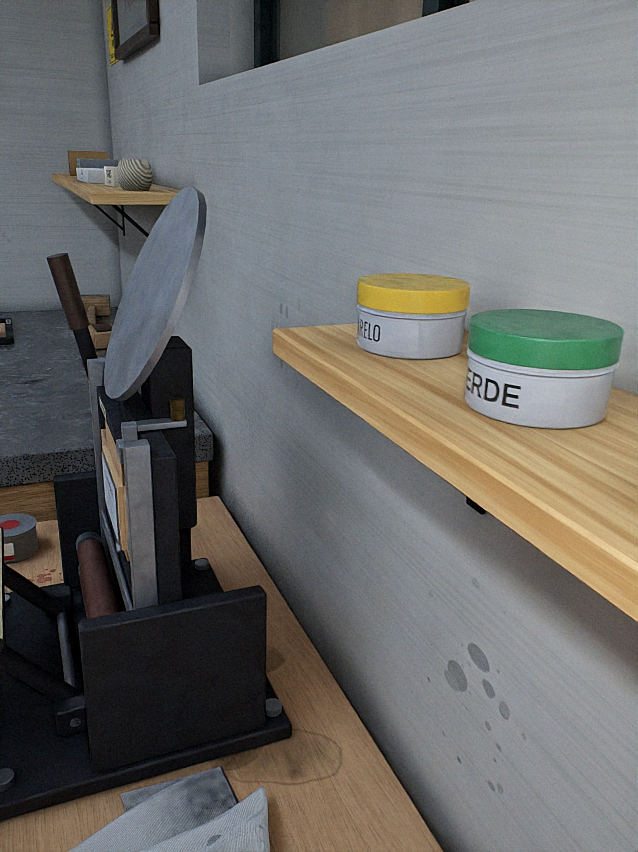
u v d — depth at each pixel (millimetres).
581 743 547
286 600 1182
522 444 373
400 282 537
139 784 785
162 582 748
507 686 628
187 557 1145
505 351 388
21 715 845
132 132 2038
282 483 1138
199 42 1322
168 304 728
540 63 511
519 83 533
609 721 517
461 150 608
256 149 1085
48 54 2277
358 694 941
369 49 735
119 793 774
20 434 1403
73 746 803
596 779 536
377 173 746
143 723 769
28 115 2309
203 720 797
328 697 917
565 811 574
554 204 512
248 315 1211
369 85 743
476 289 608
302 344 559
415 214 686
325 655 1040
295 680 945
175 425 772
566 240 505
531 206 535
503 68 548
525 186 538
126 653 733
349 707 902
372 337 531
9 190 2355
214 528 1322
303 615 1111
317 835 732
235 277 1258
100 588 924
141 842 715
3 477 1311
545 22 503
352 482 887
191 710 787
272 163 1028
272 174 1033
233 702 805
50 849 711
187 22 1370
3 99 2270
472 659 675
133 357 781
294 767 812
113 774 771
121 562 909
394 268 734
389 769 813
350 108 787
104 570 969
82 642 713
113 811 753
